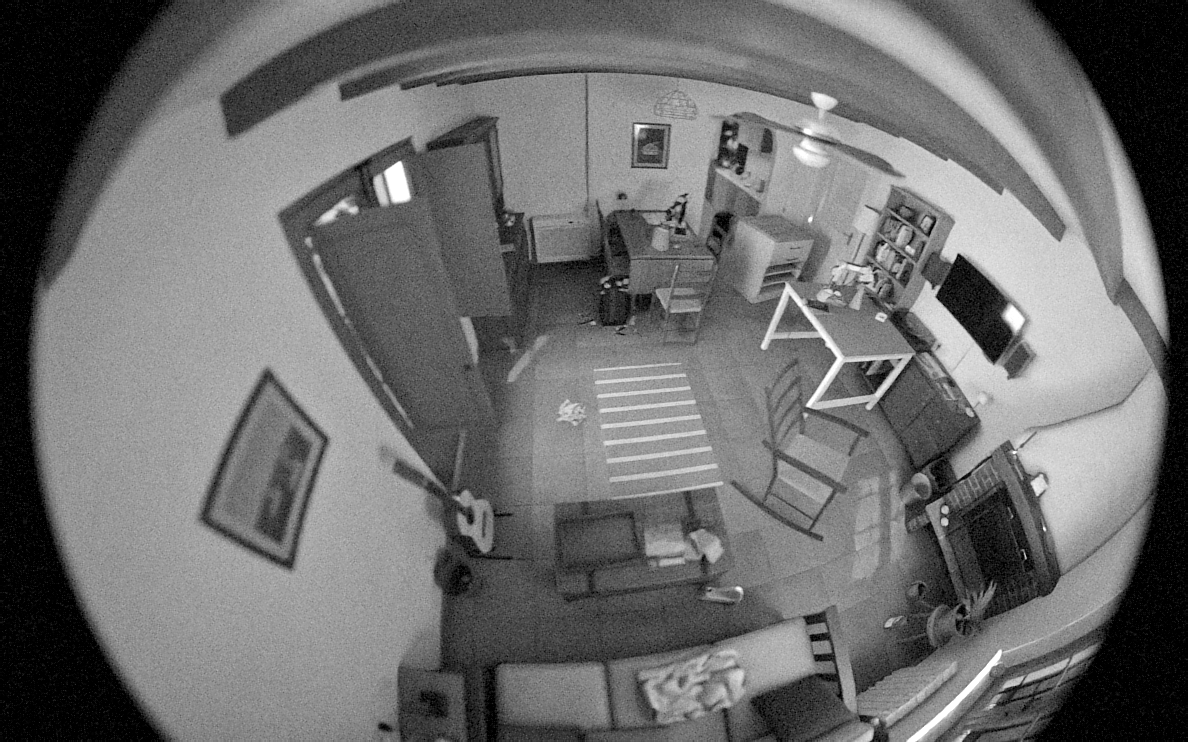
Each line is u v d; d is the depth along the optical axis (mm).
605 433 2710
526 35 503
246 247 609
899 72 456
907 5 73
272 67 337
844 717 719
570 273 4378
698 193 3962
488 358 3292
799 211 4150
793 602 1737
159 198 243
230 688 223
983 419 1736
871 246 2799
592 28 486
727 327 3647
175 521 307
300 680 490
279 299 787
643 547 1681
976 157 574
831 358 3334
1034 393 1171
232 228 536
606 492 2368
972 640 831
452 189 1865
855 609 1609
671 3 438
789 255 3536
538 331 3569
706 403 2921
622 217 3882
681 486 2387
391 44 426
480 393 1687
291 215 831
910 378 2330
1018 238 1149
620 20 472
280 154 658
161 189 240
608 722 1066
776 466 1947
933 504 1724
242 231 580
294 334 870
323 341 1037
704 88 2942
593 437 2689
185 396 411
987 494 1299
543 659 1572
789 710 882
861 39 418
